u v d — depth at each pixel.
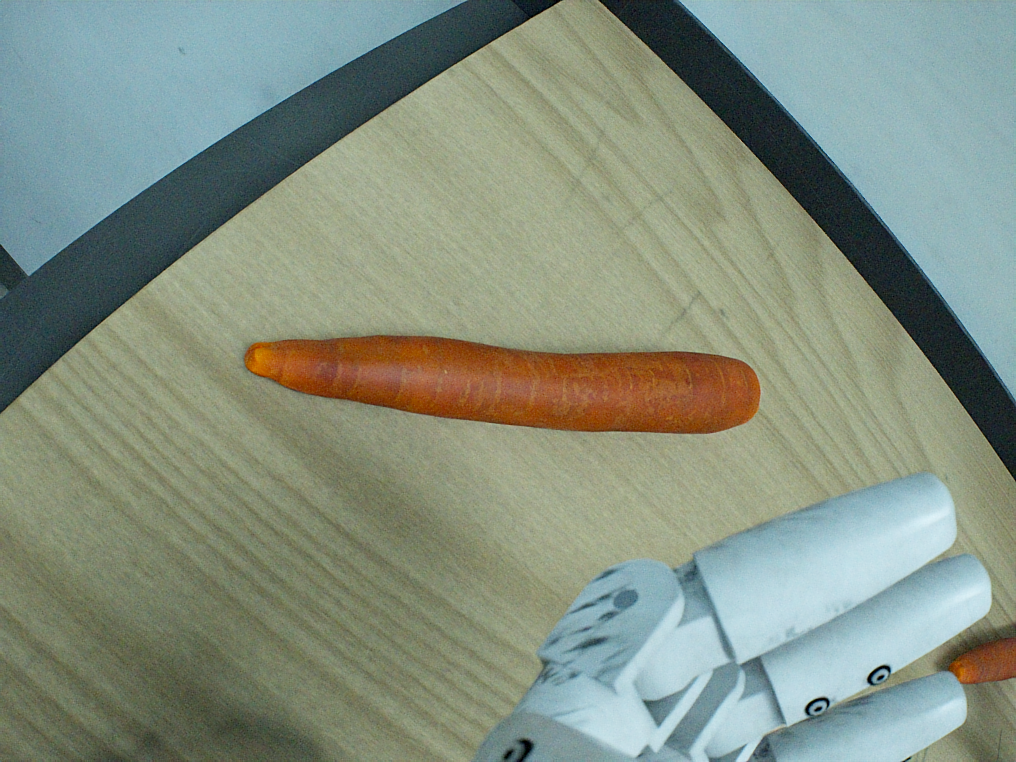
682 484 0.259
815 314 0.355
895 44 0.327
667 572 0.083
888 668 0.088
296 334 0.204
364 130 0.247
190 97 0.582
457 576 0.200
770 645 0.080
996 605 0.356
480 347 0.211
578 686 0.075
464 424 0.221
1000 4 0.286
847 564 0.076
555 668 0.078
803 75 0.362
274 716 0.160
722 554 0.081
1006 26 0.291
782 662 0.089
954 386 0.415
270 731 0.158
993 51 0.302
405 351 0.198
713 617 0.078
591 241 0.285
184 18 0.528
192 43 0.541
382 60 0.296
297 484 0.187
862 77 0.347
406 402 0.199
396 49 0.303
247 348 0.194
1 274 1.009
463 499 0.211
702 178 0.349
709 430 0.253
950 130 0.339
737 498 0.271
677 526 0.250
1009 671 0.308
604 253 0.286
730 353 0.303
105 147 0.682
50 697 0.134
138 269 0.206
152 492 0.166
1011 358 0.397
